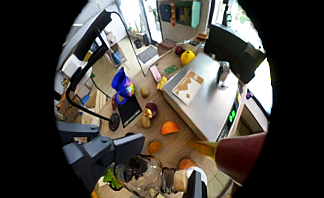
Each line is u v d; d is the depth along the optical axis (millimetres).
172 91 224
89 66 104
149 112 255
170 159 222
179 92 219
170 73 401
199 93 210
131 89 331
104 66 2838
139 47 2613
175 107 260
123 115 336
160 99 340
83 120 595
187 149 227
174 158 222
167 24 1276
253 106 540
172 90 226
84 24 1739
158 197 146
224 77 168
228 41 254
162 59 477
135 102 357
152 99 348
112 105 353
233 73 325
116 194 162
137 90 392
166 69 421
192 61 280
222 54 331
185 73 256
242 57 224
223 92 194
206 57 280
